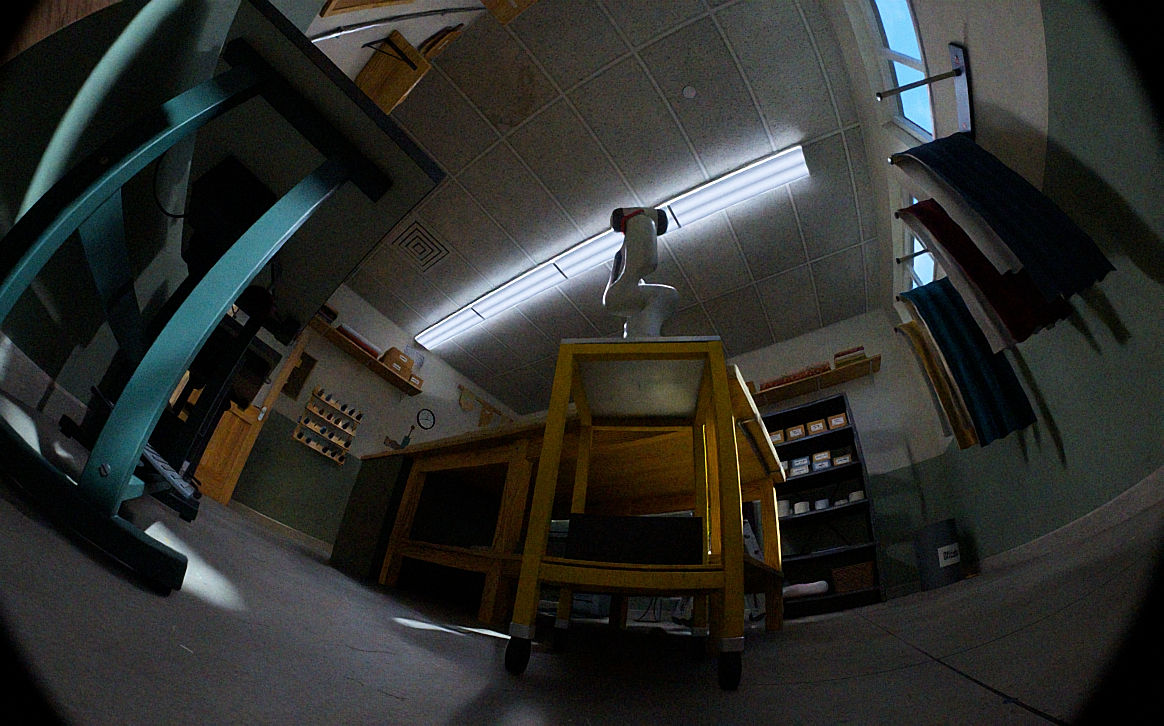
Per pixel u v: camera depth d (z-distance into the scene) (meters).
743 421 1.264
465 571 2.190
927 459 2.230
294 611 0.393
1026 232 0.539
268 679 0.153
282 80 0.421
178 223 0.762
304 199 0.447
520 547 1.337
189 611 0.176
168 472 0.324
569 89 2.272
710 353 0.790
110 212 0.230
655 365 0.910
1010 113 0.526
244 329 0.910
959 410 1.182
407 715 0.198
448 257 3.671
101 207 0.205
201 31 0.302
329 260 0.779
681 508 1.986
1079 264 0.351
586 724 0.255
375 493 2.120
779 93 2.003
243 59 0.355
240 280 0.347
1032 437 0.845
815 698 0.258
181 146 0.522
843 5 1.209
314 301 0.910
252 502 2.550
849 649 0.494
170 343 0.257
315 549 2.573
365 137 0.532
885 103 1.582
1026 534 0.798
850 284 3.166
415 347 4.873
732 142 2.391
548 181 2.905
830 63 1.707
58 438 0.273
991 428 0.923
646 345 0.840
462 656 0.496
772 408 3.625
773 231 2.921
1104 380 0.346
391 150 0.554
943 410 1.444
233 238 0.570
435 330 4.546
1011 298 0.697
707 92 2.133
